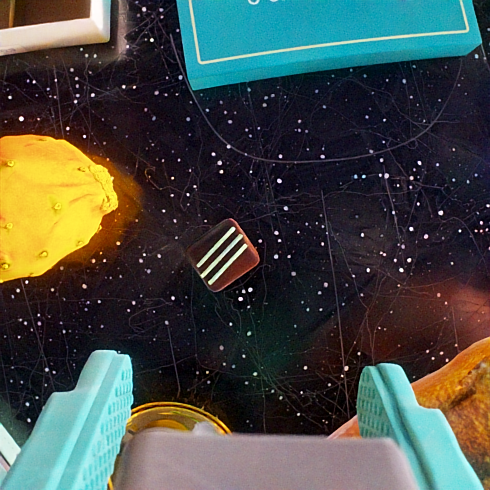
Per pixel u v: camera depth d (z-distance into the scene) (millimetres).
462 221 293
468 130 291
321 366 295
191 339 295
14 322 296
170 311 295
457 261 294
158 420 251
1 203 235
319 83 291
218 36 267
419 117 291
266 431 297
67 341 296
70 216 247
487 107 291
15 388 297
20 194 236
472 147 292
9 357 296
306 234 293
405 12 266
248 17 266
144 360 296
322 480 54
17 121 292
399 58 283
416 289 294
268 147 292
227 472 55
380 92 291
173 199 293
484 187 292
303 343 295
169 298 295
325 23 266
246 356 295
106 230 294
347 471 56
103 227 294
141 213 293
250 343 295
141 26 290
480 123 291
